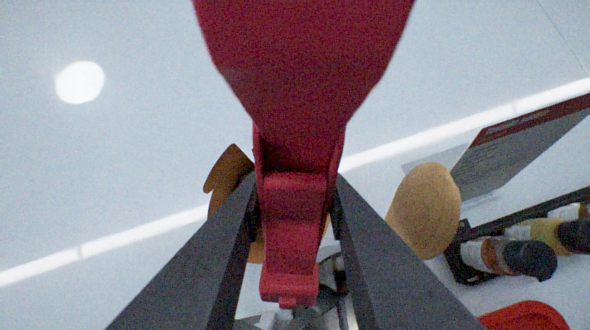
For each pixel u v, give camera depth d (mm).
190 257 69
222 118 445
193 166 425
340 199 95
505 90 451
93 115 449
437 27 484
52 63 475
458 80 457
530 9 491
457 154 425
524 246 273
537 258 269
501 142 256
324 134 67
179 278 62
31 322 373
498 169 326
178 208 409
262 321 334
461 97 449
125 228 403
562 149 425
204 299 57
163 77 465
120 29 491
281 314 372
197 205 410
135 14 499
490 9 492
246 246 90
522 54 468
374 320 53
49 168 427
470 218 400
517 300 372
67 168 427
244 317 360
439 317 52
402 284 59
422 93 452
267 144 80
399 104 447
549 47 471
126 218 407
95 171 425
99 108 452
